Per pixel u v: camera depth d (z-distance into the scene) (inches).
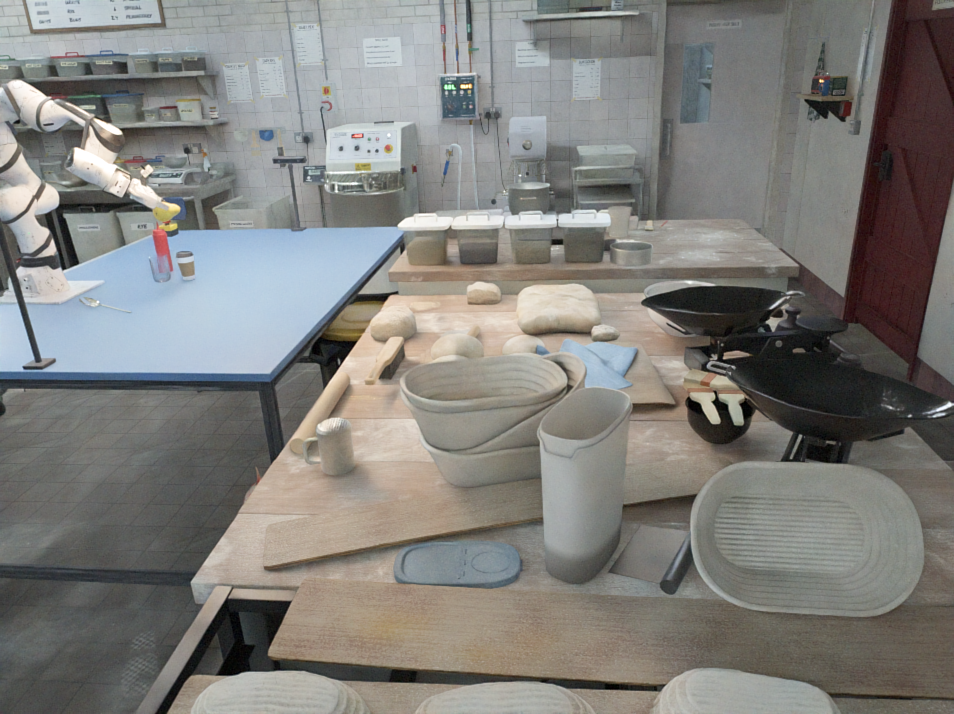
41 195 100.34
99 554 104.79
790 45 208.72
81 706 79.30
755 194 230.15
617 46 213.61
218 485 121.28
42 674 83.84
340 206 200.36
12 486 123.62
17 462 131.47
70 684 82.27
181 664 39.53
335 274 108.89
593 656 38.56
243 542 49.72
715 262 99.61
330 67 223.49
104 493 120.34
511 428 52.10
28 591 97.73
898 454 57.14
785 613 41.07
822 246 197.14
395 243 128.79
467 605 42.38
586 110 221.25
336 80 224.80
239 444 134.56
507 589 44.19
